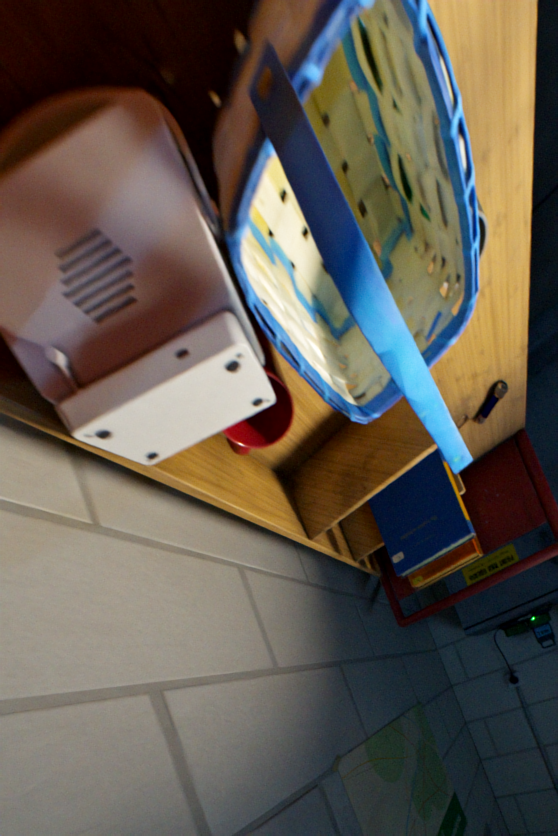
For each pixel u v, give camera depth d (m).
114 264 0.188
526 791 1.617
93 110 0.185
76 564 0.362
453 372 0.453
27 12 0.162
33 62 0.173
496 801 1.723
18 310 0.194
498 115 0.248
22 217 0.179
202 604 0.493
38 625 0.314
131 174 0.174
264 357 0.280
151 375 0.205
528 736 1.576
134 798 0.332
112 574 0.392
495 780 1.679
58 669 0.316
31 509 0.344
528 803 1.619
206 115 0.205
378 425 0.446
